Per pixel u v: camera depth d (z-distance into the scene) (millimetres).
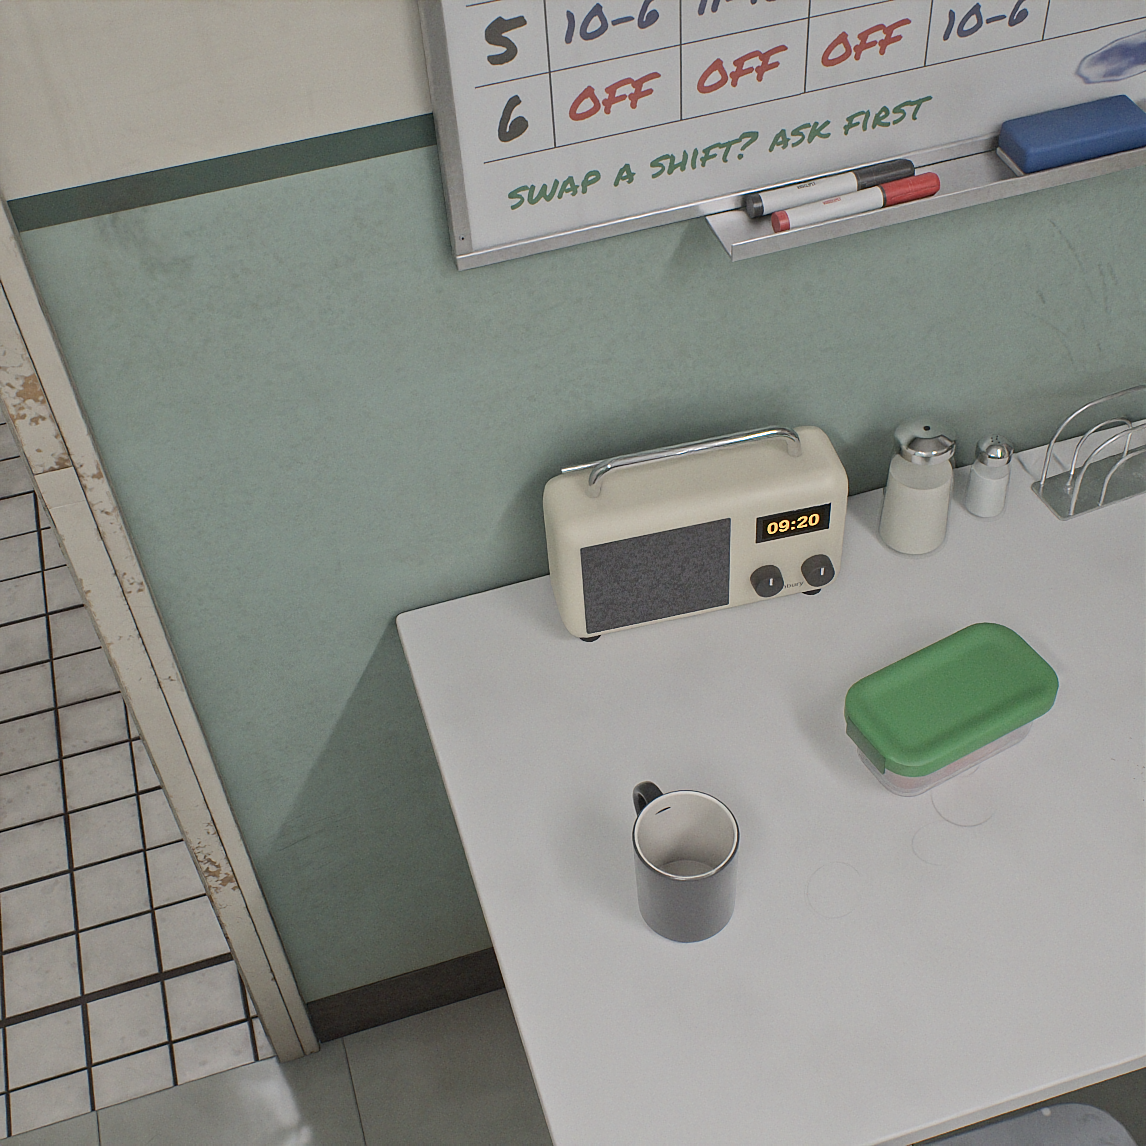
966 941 1198
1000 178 1241
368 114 1106
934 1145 1371
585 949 1212
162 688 1427
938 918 1212
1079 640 1393
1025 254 1384
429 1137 1872
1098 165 1234
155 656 1395
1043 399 1524
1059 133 1225
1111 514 1496
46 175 1068
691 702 1370
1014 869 1238
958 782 1297
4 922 2110
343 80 1083
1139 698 1345
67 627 2472
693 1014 1170
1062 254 1397
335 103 1093
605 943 1214
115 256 1125
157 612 1367
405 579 1439
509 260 1227
